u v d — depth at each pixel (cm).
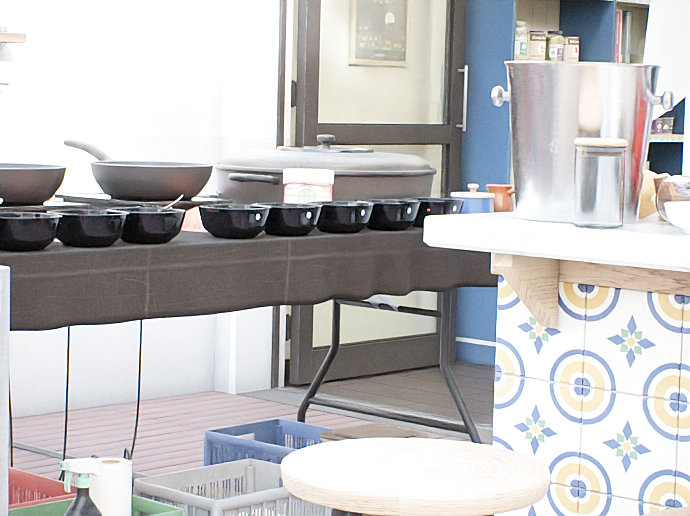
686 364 230.0
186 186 433.7
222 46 636.9
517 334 248.9
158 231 380.6
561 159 232.4
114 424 576.2
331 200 442.6
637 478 236.1
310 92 649.0
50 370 593.7
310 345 660.1
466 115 727.1
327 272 417.6
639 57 797.7
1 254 350.8
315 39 648.7
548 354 245.3
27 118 578.3
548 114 232.2
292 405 621.3
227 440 484.1
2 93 570.4
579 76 229.8
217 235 403.0
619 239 218.8
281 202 455.5
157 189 430.7
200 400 625.4
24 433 557.3
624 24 774.6
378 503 195.5
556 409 244.8
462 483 199.6
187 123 628.5
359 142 670.6
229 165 465.8
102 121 600.8
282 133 645.3
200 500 409.6
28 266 354.4
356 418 598.4
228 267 394.0
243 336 641.8
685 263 212.4
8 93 572.1
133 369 619.9
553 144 232.5
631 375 236.0
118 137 606.4
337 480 199.4
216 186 641.0
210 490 484.3
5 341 148.9
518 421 249.5
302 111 648.1
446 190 711.5
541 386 246.4
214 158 639.2
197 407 611.1
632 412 236.2
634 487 236.5
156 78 616.5
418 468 207.7
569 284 242.3
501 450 218.8
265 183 456.6
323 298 417.2
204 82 632.7
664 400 233.0
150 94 615.0
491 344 724.0
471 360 731.7
